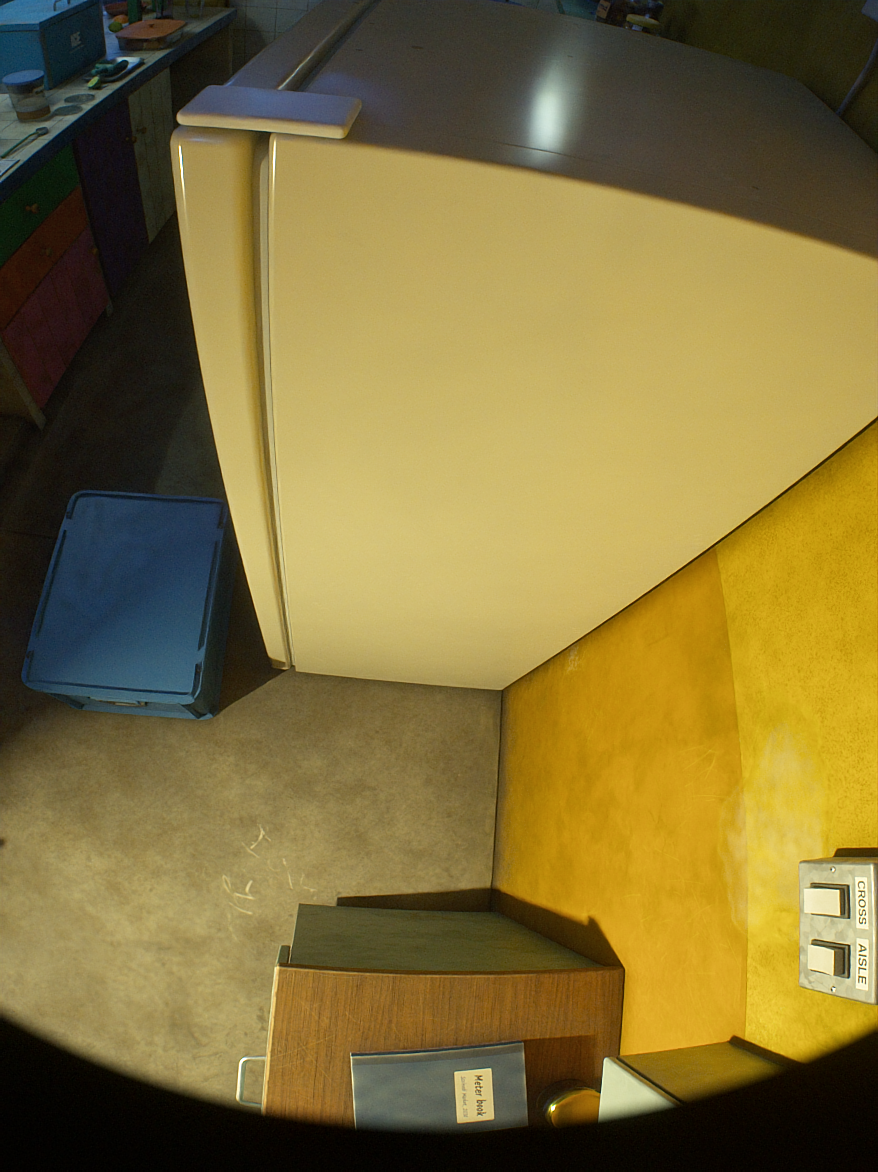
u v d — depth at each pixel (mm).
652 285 446
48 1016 1059
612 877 894
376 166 369
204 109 336
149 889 1314
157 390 2179
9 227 1483
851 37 610
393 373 556
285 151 359
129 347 2272
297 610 1181
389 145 359
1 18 1495
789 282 429
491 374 551
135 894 1299
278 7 2564
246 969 1241
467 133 385
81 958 1172
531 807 1341
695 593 884
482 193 385
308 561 956
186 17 2306
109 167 1928
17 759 1428
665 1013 628
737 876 616
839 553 608
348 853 1461
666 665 920
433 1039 667
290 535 875
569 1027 698
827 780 538
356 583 1029
